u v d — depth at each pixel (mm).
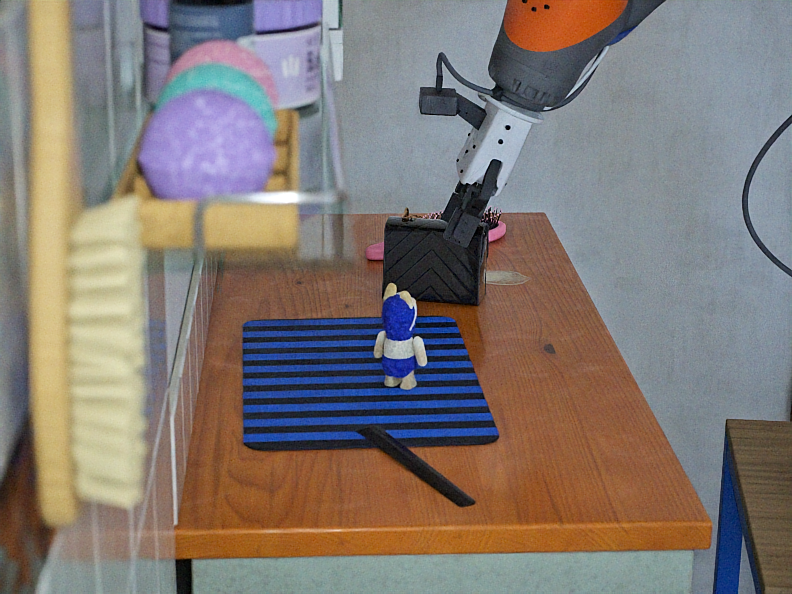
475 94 2555
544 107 1919
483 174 1906
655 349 2703
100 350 601
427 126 2567
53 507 593
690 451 2763
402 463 1513
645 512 1423
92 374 579
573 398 1675
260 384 1699
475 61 2539
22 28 627
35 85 566
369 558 1404
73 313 572
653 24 2536
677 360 2711
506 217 2332
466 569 1412
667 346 2702
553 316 1920
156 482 1173
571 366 1763
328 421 1606
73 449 588
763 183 2625
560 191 2611
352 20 2509
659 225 2637
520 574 1417
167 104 735
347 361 1765
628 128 2585
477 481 1481
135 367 605
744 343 2708
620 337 2693
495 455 1536
